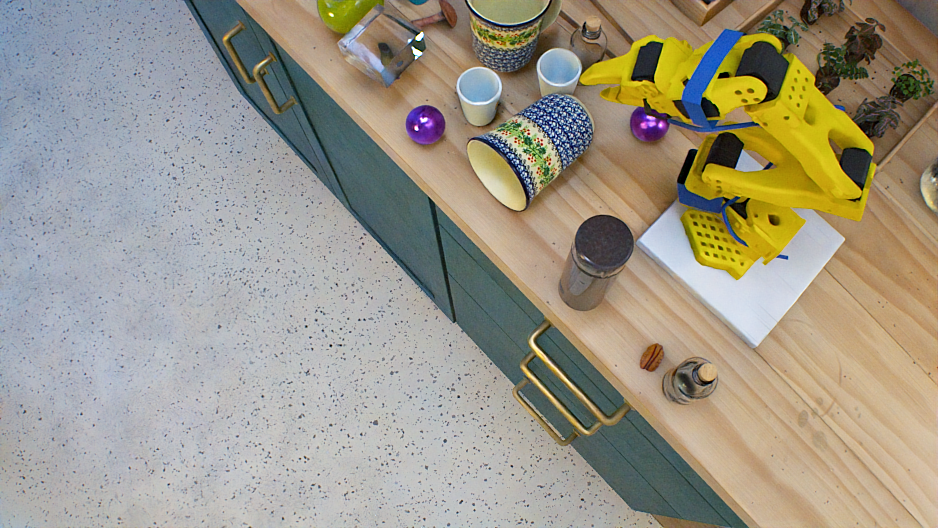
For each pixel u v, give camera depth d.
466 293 1.174
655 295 0.743
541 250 0.761
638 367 0.723
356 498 1.575
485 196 0.779
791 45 0.819
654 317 0.737
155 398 1.649
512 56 0.772
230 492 1.584
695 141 0.791
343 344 1.674
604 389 0.864
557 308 0.743
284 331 1.687
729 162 0.628
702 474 0.713
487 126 0.803
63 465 1.607
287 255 1.739
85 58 1.928
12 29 1.974
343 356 1.666
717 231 0.727
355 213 1.593
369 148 0.980
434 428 1.614
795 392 0.711
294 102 1.155
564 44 0.831
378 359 1.662
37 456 1.614
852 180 0.554
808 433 0.697
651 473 1.000
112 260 1.750
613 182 0.780
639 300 0.742
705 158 0.658
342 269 1.725
